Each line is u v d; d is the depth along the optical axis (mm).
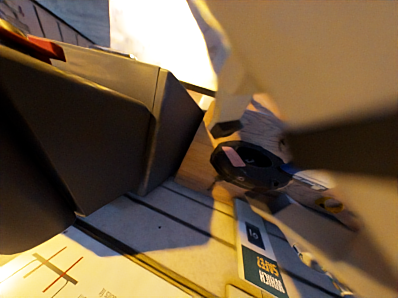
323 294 206
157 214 261
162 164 253
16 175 64
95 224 201
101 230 196
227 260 211
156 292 144
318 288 219
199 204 340
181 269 177
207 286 168
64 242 163
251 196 54
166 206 292
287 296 158
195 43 175
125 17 187
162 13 170
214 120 53
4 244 79
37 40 72
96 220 208
